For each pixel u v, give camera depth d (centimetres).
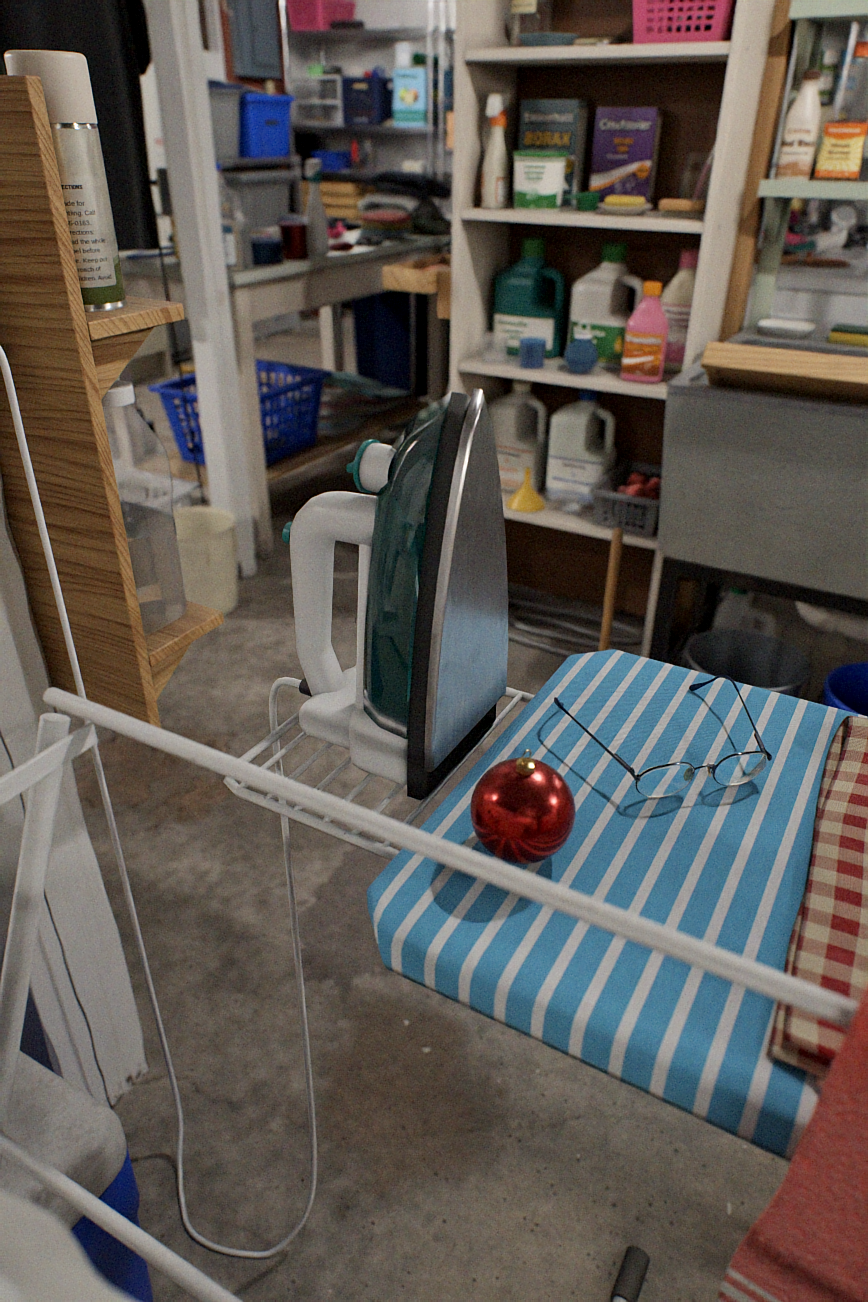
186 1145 130.9
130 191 241.8
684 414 169.8
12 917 53.4
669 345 214.0
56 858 112.3
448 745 63.6
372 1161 129.1
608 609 205.4
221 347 256.1
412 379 399.0
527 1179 127.1
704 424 168.9
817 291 248.8
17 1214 27.6
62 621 86.6
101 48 223.9
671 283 209.2
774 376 156.9
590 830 58.9
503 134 215.7
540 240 219.1
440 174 607.5
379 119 614.8
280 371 333.8
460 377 228.1
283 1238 120.2
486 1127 133.5
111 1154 92.8
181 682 237.6
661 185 209.4
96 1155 91.6
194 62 223.4
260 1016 149.5
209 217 240.1
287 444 334.2
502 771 54.1
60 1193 52.3
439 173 607.6
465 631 61.0
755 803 61.4
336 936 164.2
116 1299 25.1
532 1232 121.2
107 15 223.3
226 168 625.4
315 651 70.0
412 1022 148.8
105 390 85.6
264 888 174.3
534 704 71.7
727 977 34.9
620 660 77.5
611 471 234.0
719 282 199.2
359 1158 129.4
